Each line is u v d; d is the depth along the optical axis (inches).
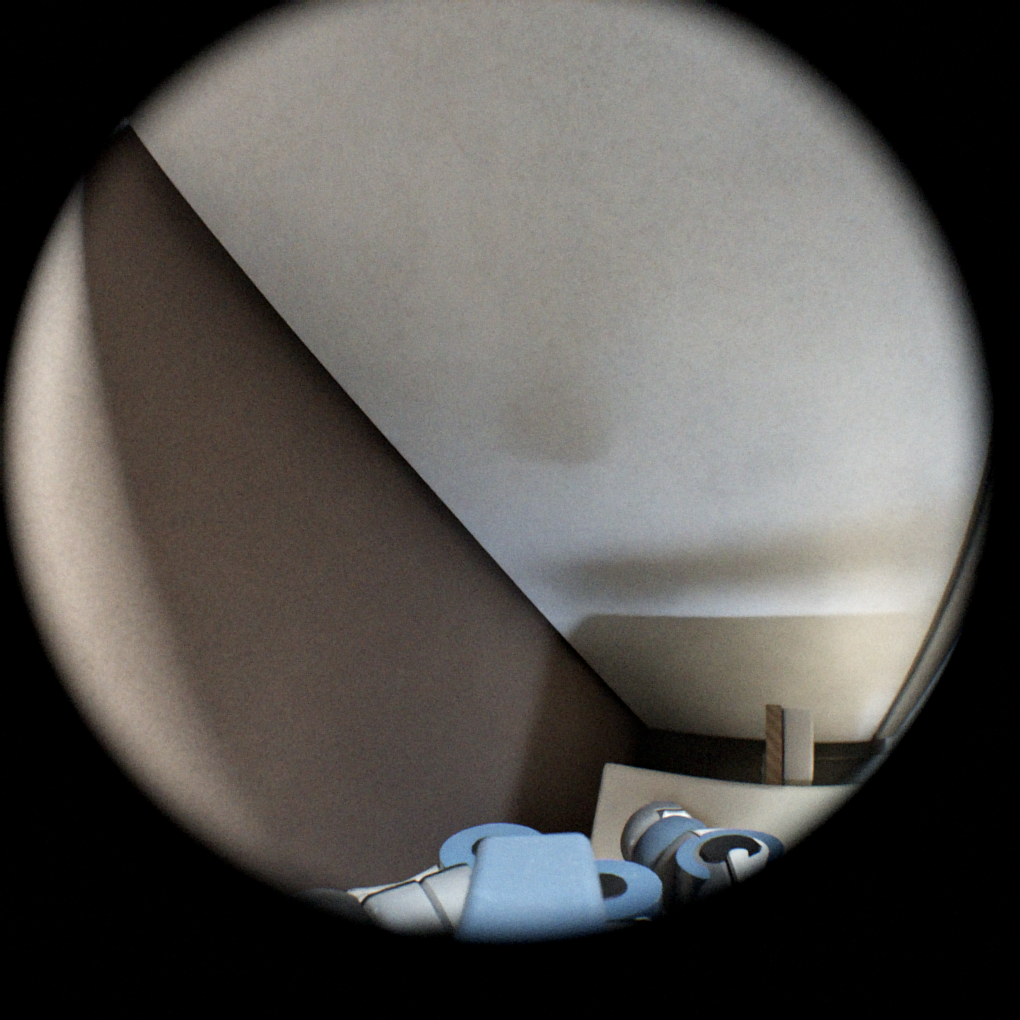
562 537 22.47
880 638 21.11
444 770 22.36
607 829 15.41
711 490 16.87
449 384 16.85
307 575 17.88
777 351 12.02
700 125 8.75
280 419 17.95
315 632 17.71
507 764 27.06
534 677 31.44
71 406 11.65
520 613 31.17
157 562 13.22
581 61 8.51
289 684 16.30
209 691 13.76
